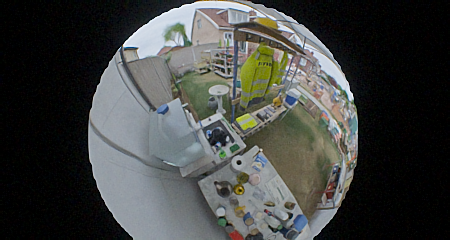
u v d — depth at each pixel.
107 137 0.105
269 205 0.513
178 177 0.595
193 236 0.236
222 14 1.851
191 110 2.292
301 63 7.634
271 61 0.556
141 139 0.348
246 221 0.483
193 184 0.737
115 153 0.134
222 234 0.426
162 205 0.249
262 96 0.973
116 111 0.171
